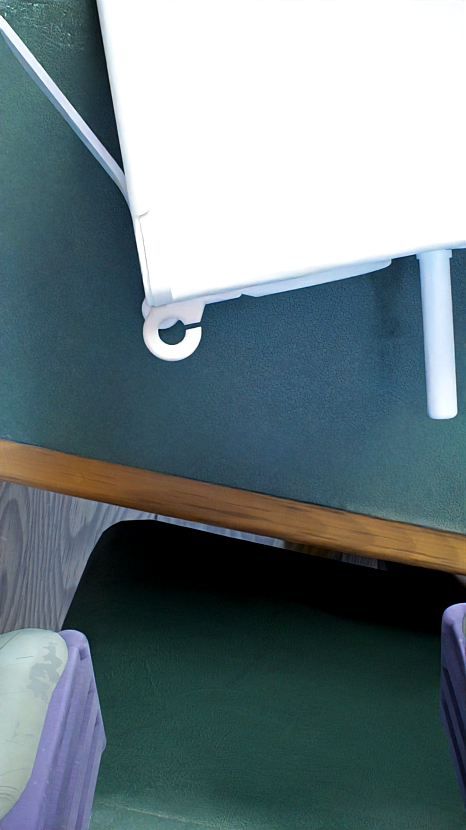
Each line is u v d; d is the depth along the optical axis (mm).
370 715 315
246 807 246
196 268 221
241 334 353
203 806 243
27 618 1132
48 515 1117
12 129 344
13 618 1132
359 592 442
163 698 294
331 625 392
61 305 351
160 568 413
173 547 446
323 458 359
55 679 112
